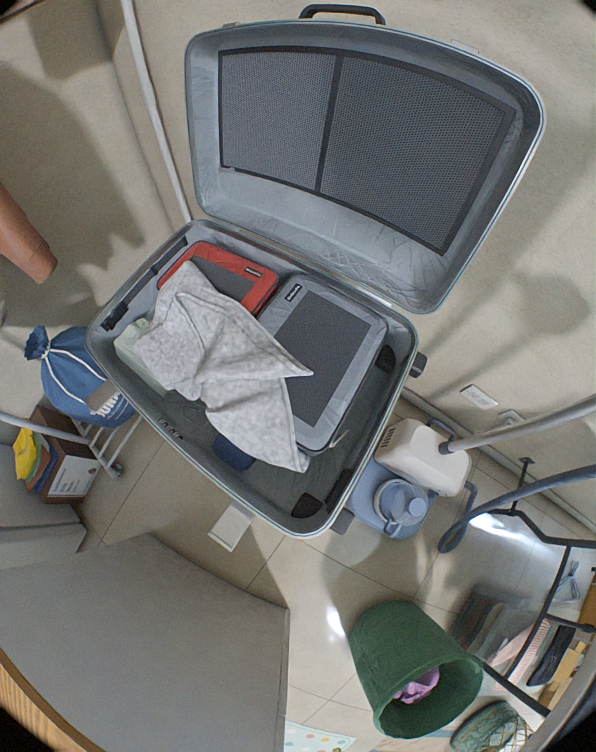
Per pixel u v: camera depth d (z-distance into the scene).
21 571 0.198
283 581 0.722
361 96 0.234
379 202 0.348
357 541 0.786
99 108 0.409
